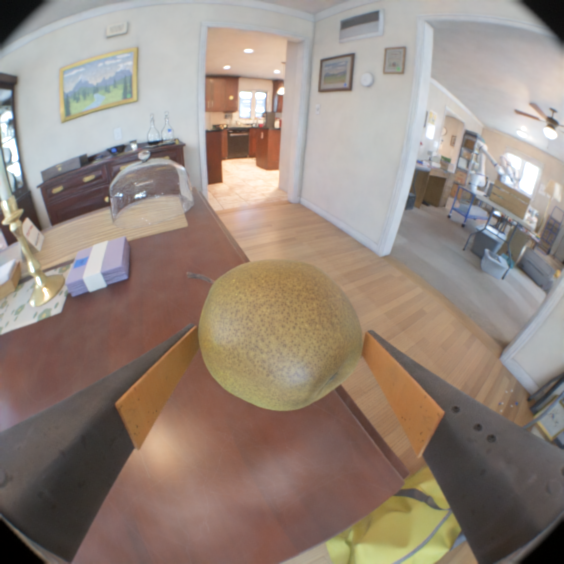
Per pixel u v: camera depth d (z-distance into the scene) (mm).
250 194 3027
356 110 1578
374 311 1375
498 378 915
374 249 1947
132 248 413
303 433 181
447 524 265
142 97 1311
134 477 123
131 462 134
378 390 952
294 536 103
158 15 810
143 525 88
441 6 438
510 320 1310
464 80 1782
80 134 1188
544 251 3093
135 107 1337
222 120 5130
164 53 1124
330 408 202
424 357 1093
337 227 2315
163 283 334
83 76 856
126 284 325
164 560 65
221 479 141
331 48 1428
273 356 79
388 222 1722
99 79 969
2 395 116
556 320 632
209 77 3972
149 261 379
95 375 195
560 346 596
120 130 1390
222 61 3014
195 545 86
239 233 2079
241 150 5393
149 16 777
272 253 1832
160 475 132
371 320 1314
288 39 1506
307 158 2425
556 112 791
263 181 3637
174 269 364
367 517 421
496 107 2075
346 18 1061
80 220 546
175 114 1569
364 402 906
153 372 63
